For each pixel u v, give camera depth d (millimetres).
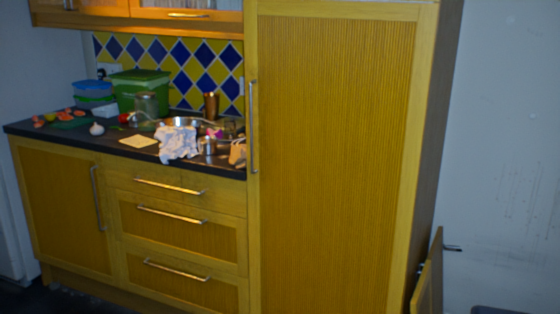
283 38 1496
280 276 1833
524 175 1899
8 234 2418
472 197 2019
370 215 1575
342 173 1567
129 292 2373
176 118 2090
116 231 2154
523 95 1803
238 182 1760
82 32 2639
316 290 1781
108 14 2003
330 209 1634
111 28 2053
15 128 2194
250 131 1616
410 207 1500
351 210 1600
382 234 1583
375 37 1372
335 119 1512
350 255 1663
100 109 2435
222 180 1789
